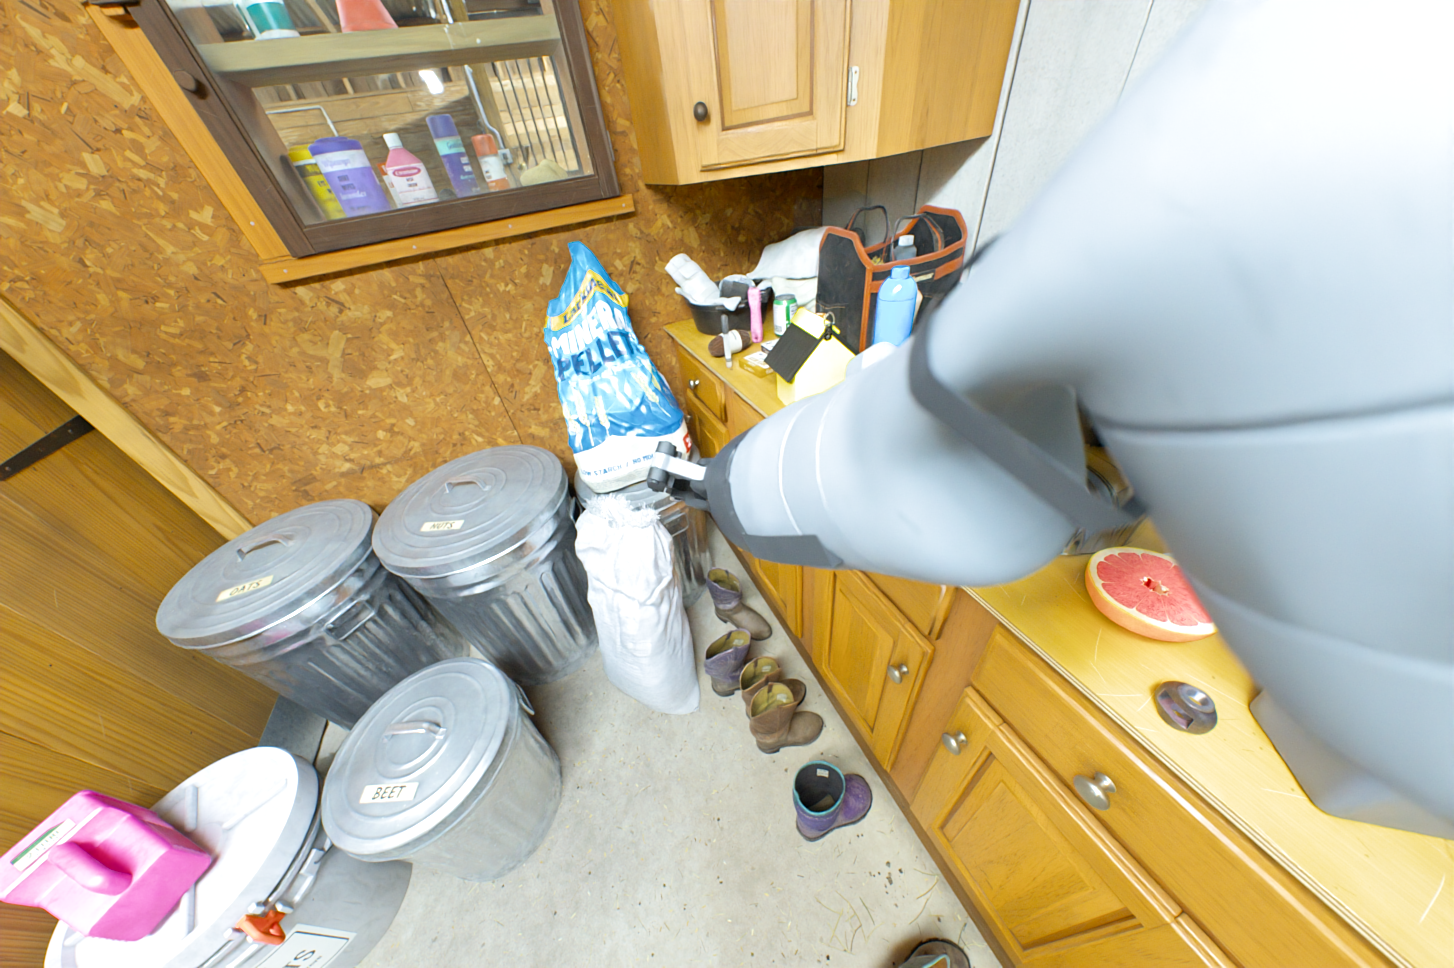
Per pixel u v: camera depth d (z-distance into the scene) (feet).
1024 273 0.169
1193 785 1.182
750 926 3.064
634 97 3.520
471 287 3.942
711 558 5.826
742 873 3.290
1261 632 0.174
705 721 4.192
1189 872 1.298
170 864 2.319
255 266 3.329
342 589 3.561
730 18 2.554
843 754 3.818
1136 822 1.408
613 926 3.158
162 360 3.404
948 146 3.288
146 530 3.588
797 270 4.102
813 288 4.086
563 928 3.185
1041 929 2.144
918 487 0.310
